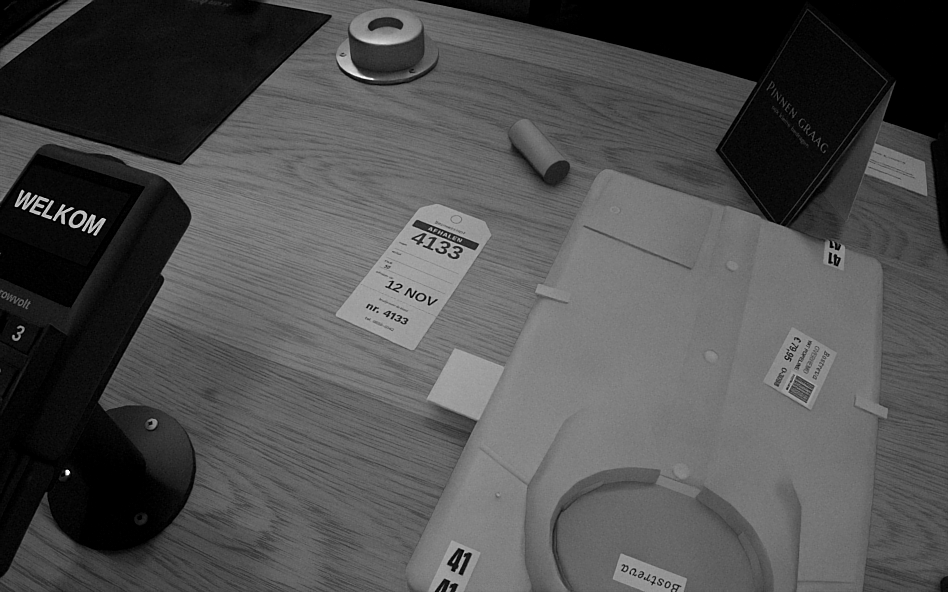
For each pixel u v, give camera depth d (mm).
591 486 339
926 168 569
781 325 419
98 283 248
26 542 328
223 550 336
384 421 389
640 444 352
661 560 323
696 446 363
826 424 376
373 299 443
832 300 436
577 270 440
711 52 1722
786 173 489
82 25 655
